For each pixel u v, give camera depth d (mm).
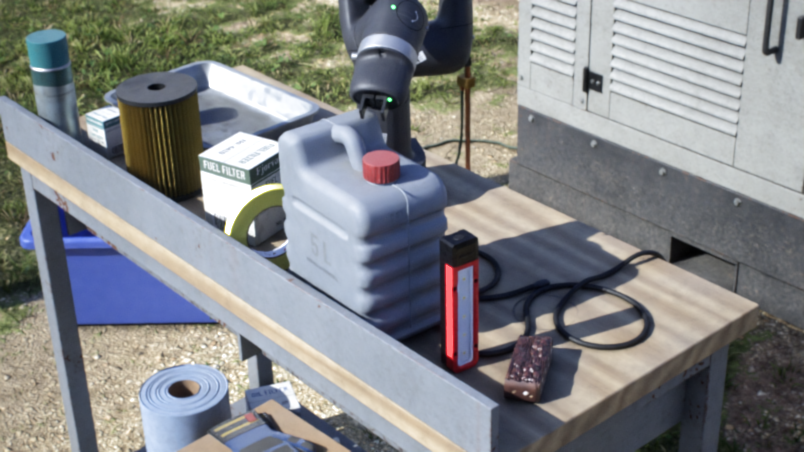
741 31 3078
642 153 3449
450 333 1607
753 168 3184
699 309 1747
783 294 3255
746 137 3170
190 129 2027
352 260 1602
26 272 3537
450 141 4255
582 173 3648
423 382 1519
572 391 1594
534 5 3589
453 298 1578
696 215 3376
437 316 1703
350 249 1597
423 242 1638
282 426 2421
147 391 2497
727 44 3130
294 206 1682
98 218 2082
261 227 1928
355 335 1600
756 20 3035
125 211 1995
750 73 3098
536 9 3580
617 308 1755
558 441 1545
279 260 1852
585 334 1702
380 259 1603
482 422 1454
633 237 3592
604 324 1722
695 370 1742
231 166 1885
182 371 2551
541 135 3725
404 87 1670
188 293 1944
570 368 1637
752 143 3162
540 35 3598
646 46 3321
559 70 3576
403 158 1667
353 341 1609
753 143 3159
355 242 1584
